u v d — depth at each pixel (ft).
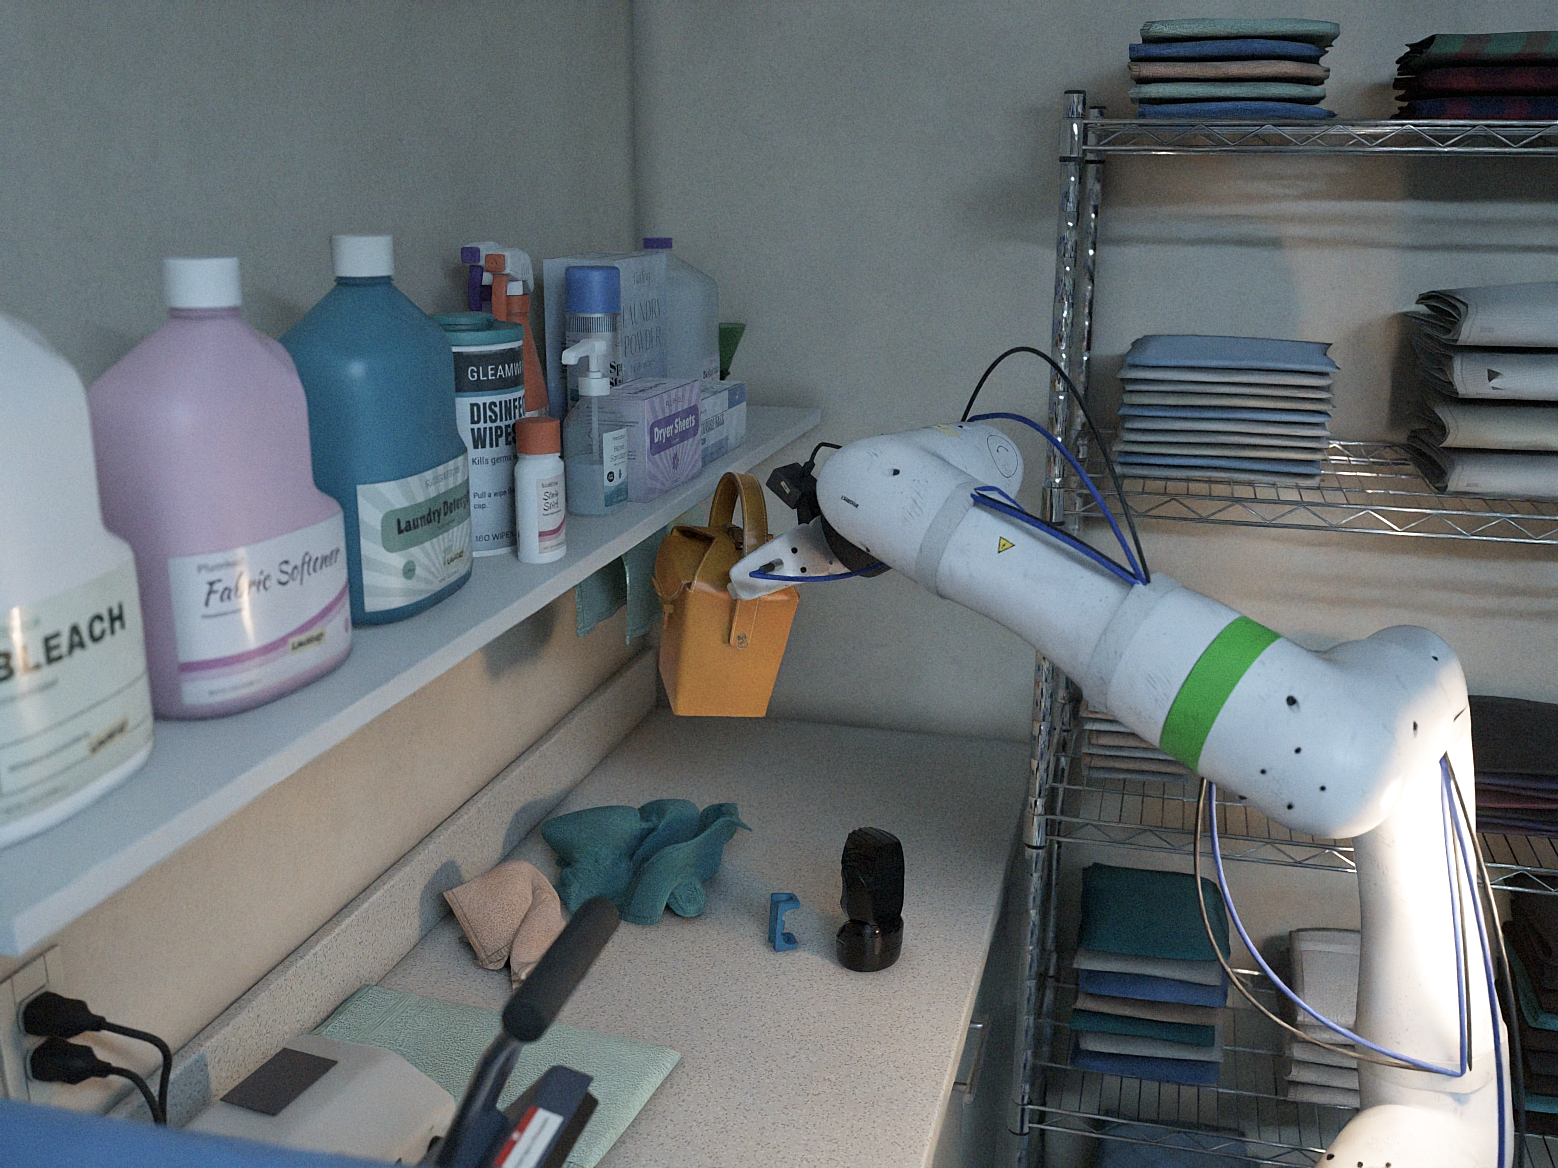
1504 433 5.407
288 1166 2.087
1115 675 3.792
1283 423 5.783
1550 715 6.312
